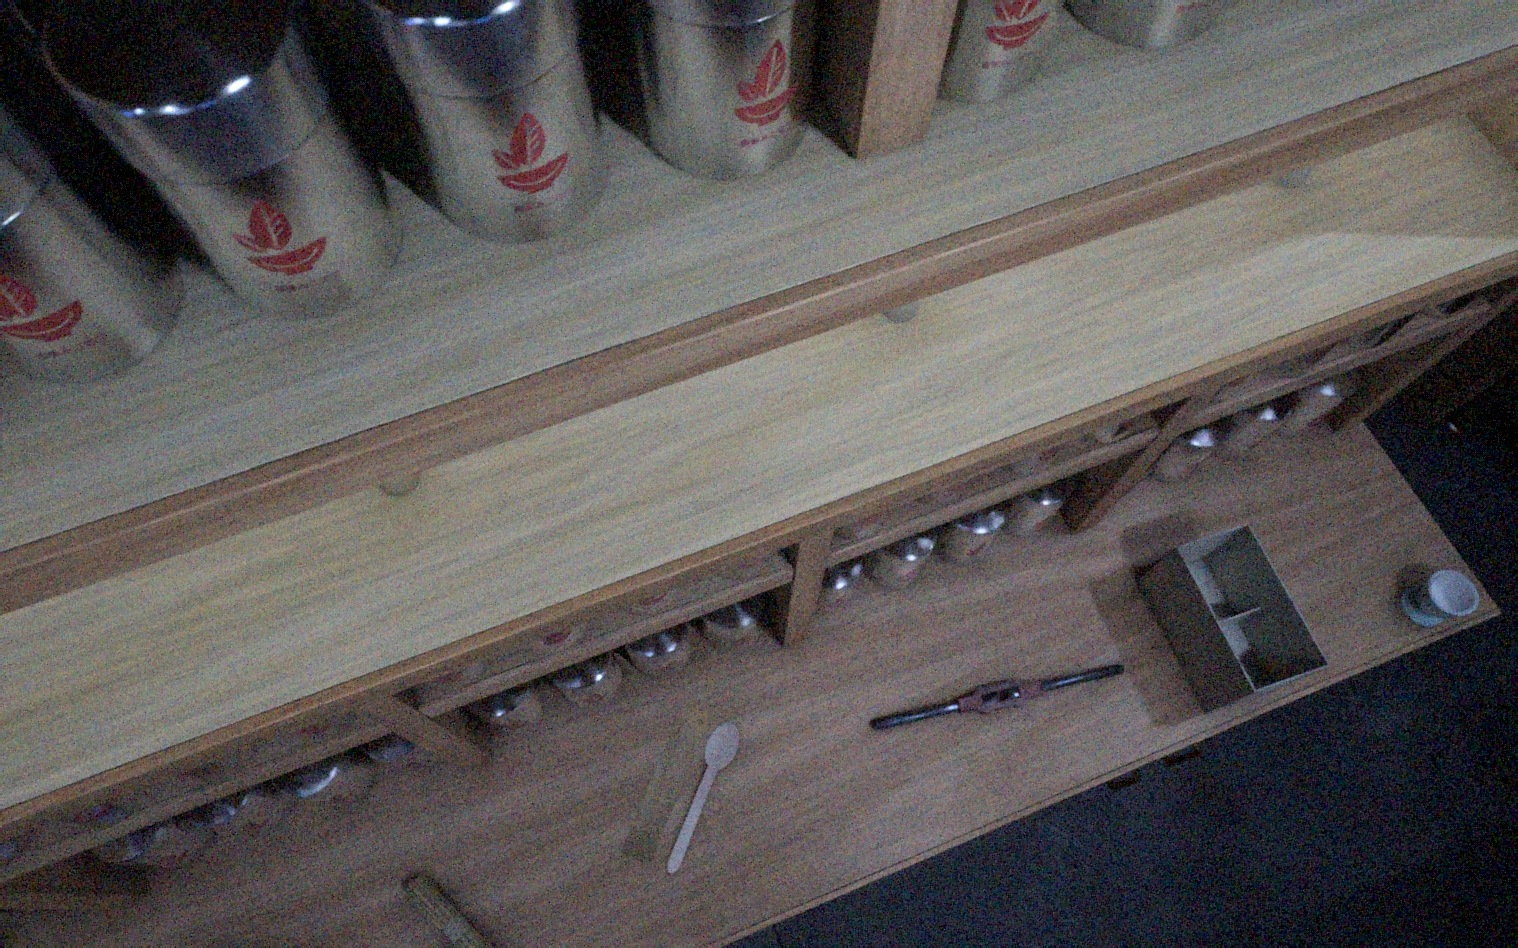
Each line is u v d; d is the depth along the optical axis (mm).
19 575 332
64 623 571
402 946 993
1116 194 386
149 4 281
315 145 307
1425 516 1170
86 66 273
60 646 566
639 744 1069
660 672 1069
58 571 338
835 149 395
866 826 1037
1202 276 662
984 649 1109
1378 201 685
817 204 384
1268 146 396
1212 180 403
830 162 392
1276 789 1743
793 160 392
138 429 347
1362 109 402
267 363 357
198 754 548
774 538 594
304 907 1007
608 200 385
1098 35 418
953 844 1030
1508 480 1969
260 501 347
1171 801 1735
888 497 607
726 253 376
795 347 641
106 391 353
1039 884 1684
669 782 1052
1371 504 1176
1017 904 1672
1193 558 1116
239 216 310
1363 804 1734
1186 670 1091
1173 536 1160
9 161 282
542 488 603
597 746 1068
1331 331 648
